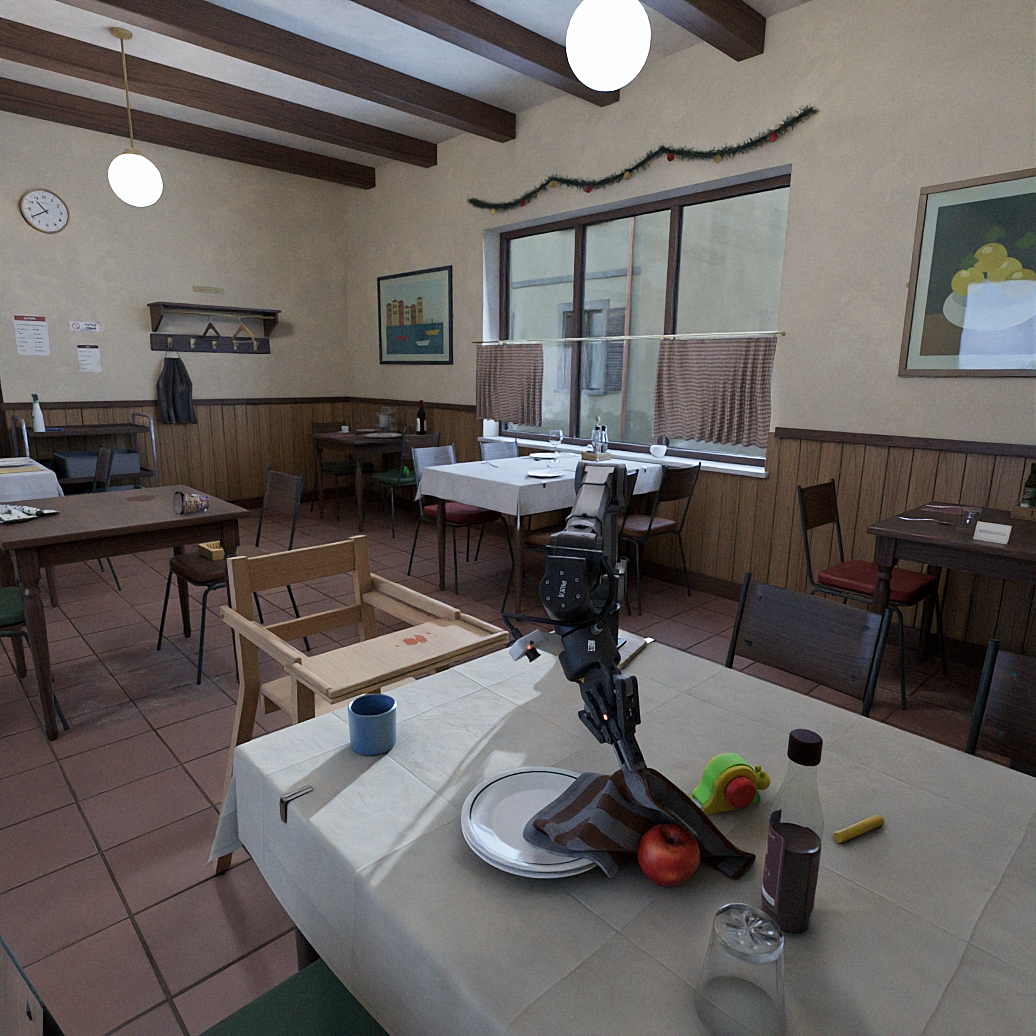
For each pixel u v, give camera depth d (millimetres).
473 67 3979
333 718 1097
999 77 2748
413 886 743
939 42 2878
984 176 2811
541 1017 594
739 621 1667
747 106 3512
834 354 3366
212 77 4164
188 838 1909
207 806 2048
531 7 3313
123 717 2559
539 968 643
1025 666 1229
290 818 879
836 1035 582
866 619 1453
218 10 3333
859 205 3190
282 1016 901
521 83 4192
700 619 3658
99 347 5288
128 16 3134
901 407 3178
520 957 655
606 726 824
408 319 5923
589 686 849
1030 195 2718
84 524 2412
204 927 1608
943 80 2886
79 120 4495
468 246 5238
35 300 4966
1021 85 2701
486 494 3529
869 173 3141
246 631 1475
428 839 817
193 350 5742
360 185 5977
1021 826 855
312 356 6501
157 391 5567
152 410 5622
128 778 2181
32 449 5102
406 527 5688
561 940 675
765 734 1065
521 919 700
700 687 1222
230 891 1719
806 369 3477
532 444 4974
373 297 6299
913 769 976
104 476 4048
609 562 1290
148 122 4764
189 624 3311
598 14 1988
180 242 5558
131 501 2830
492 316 5289
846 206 3232
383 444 5494
